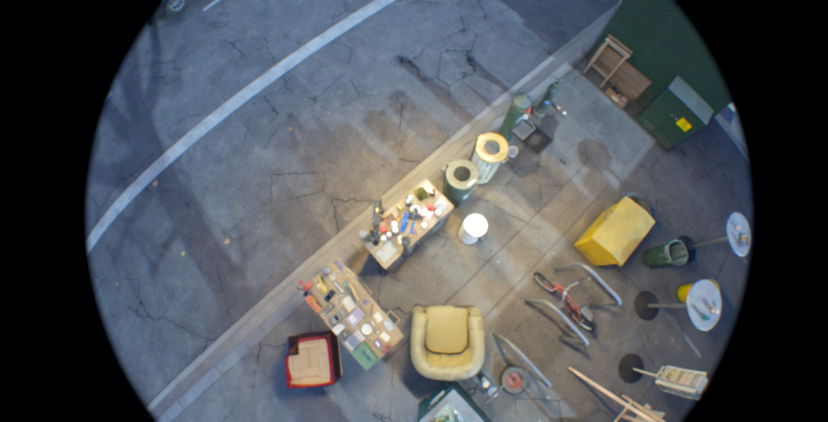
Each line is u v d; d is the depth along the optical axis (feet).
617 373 12.205
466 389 12.208
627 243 11.576
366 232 10.245
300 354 11.268
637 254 13.665
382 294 13.334
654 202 14.382
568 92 16.215
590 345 12.587
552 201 14.447
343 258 13.797
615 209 12.177
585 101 16.051
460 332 11.502
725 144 15.379
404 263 13.702
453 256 13.766
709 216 14.134
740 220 10.367
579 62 16.836
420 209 11.327
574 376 12.243
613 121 15.697
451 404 9.746
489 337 12.782
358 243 13.985
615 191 14.562
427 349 11.631
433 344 11.399
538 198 14.497
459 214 14.317
